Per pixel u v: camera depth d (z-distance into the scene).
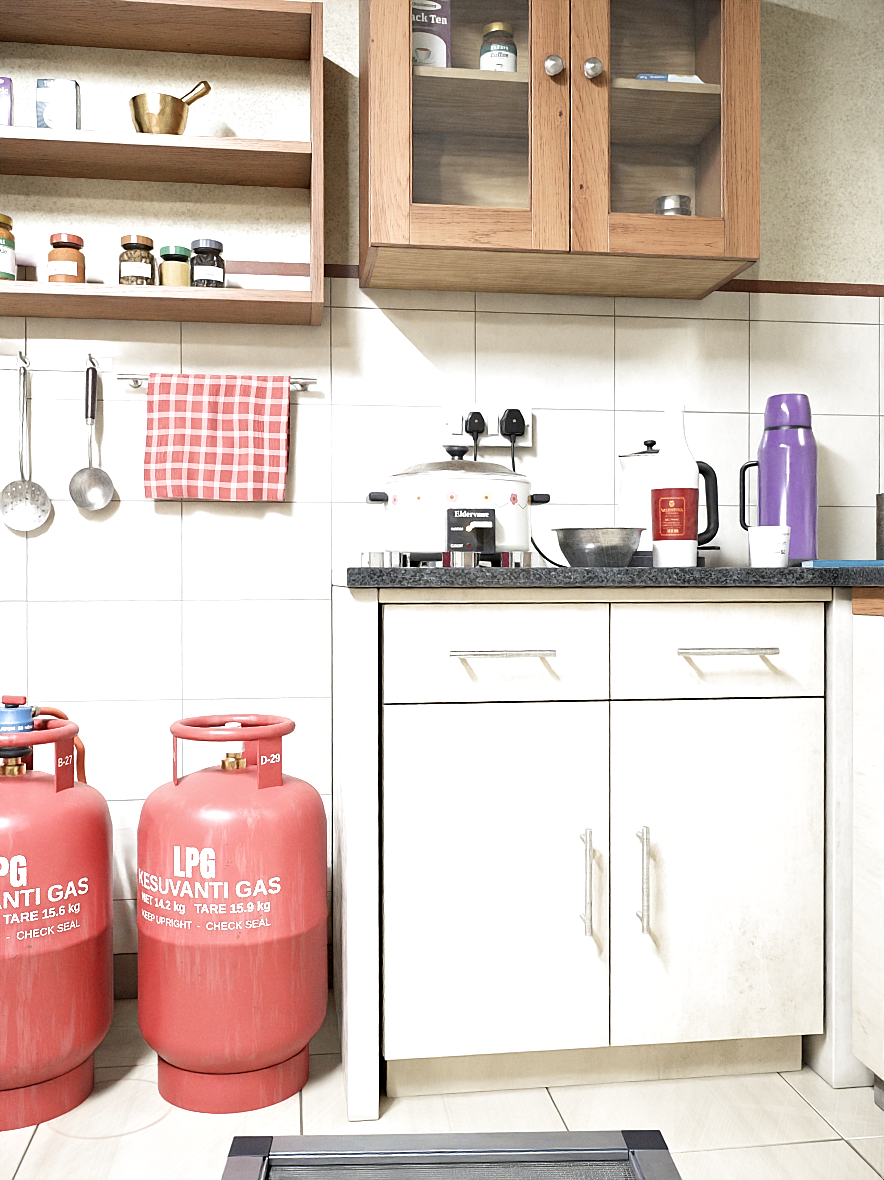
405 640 1.711
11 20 2.062
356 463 2.247
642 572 1.718
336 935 2.089
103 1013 1.762
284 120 2.229
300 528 2.232
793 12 2.374
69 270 2.029
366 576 1.659
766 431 2.211
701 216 2.034
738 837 1.788
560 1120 1.698
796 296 2.372
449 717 1.722
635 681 1.762
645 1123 1.688
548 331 2.299
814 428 2.380
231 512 2.213
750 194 2.042
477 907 1.730
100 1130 1.669
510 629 1.734
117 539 2.184
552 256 2.025
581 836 1.740
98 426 2.177
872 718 1.683
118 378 2.141
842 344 2.387
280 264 2.231
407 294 2.258
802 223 2.381
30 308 2.086
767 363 2.364
